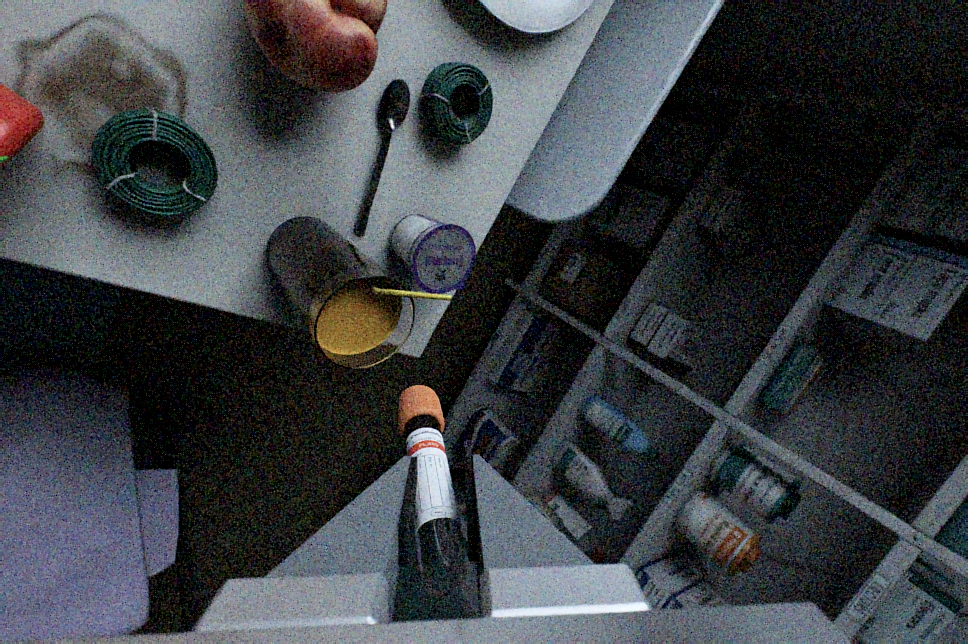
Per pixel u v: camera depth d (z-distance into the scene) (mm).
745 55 1161
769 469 1009
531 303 1578
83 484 461
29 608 354
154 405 1063
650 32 481
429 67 381
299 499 1504
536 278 1533
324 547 88
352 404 1453
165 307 1000
